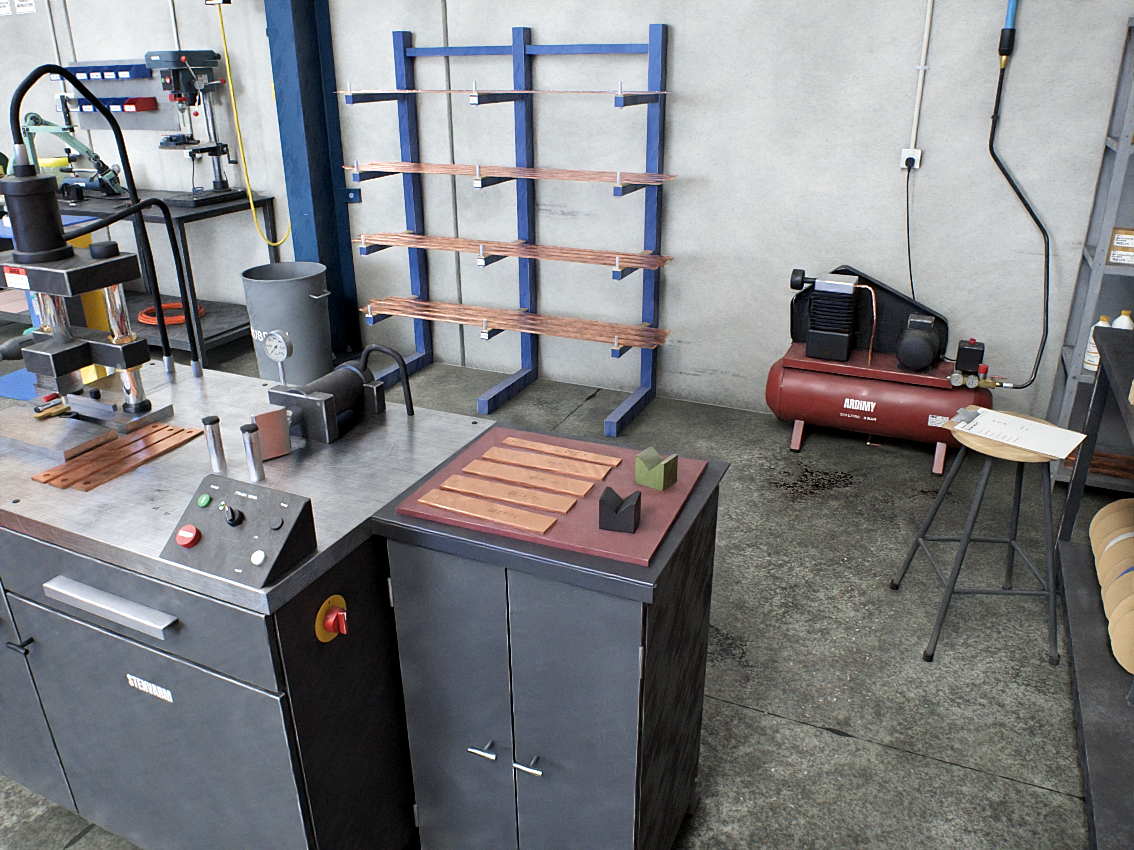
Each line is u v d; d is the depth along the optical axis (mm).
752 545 3091
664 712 1568
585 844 1583
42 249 1705
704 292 4141
